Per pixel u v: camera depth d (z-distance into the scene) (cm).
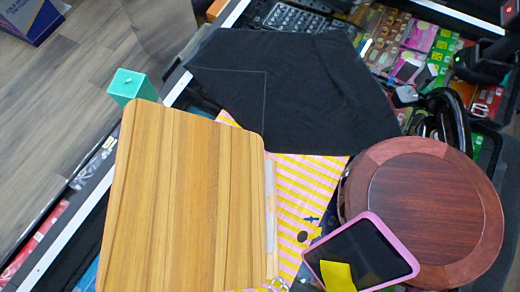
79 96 182.2
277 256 54.8
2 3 165.7
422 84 66.2
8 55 193.0
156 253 34.1
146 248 33.6
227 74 70.0
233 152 45.5
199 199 39.6
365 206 47.5
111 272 30.8
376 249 42.3
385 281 43.0
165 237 35.3
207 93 74.1
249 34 74.2
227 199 42.4
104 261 30.6
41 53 193.4
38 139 172.4
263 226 45.3
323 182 61.0
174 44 151.9
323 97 67.7
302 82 69.1
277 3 84.1
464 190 48.3
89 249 61.0
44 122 176.2
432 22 80.8
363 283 46.3
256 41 73.4
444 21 79.0
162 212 35.9
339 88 68.7
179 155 39.5
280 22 81.2
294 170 61.9
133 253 32.6
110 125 175.3
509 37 59.7
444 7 77.0
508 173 163.6
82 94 182.7
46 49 194.5
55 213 76.3
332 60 70.4
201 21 121.2
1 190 162.1
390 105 67.1
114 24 201.5
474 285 144.2
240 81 69.1
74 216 58.8
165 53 171.5
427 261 44.7
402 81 69.4
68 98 181.7
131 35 198.2
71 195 79.5
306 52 72.2
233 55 72.0
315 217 58.1
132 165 35.1
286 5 83.5
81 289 58.9
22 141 172.0
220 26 81.5
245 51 72.4
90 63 190.5
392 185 48.6
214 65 71.0
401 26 79.3
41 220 76.0
